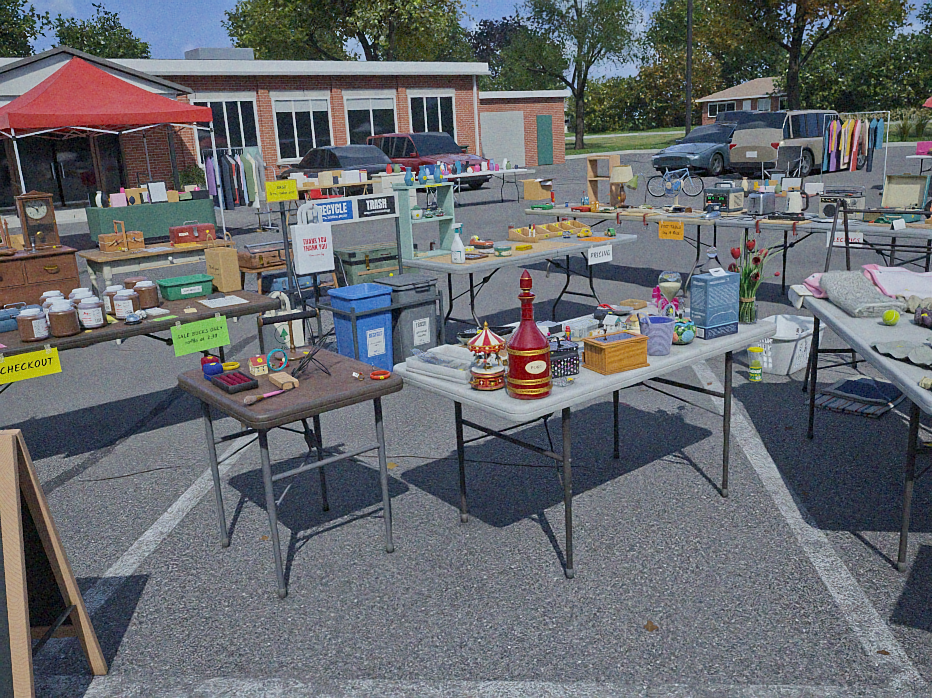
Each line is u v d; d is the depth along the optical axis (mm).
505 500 3645
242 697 2442
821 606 2733
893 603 2727
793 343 5090
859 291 3779
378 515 3569
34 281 6608
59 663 2654
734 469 3834
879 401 4499
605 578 2974
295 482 3963
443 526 3436
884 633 2574
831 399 4649
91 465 4323
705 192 7649
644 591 2878
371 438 4487
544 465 3997
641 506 3516
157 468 4232
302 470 2923
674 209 7839
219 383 2982
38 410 5308
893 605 2716
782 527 3270
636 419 4551
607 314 3672
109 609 2952
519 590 2927
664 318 3153
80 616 2464
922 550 3043
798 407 4597
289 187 5042
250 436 4621
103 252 7179
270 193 4971
